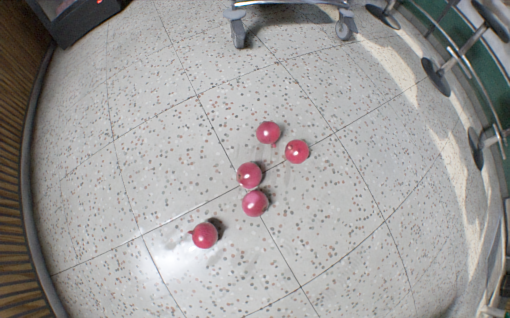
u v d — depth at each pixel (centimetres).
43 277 34.0
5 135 32.5
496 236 46.0
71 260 45.2
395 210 57.0
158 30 81.4
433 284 45.3
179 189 57.2
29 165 54.3
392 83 75.7
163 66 72.5
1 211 21.8
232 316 45.5
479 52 49.3
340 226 55.1
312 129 65.0
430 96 76.6
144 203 55.2
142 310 43.5
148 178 57.7
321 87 71.1
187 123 64.1
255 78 70.9
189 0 92.1
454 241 51.1
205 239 45.7
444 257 49.1
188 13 86.3
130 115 64.7
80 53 79.7
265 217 55.6
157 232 52.7
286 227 54.9
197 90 68.5
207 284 48.6
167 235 52.6
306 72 73.2
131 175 57.7
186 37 78.7
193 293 47.4
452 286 42.4
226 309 46.2
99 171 57.4
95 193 54.9
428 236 53.1
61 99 68.0
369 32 89.0
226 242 53.0
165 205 55.4
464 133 71.6
